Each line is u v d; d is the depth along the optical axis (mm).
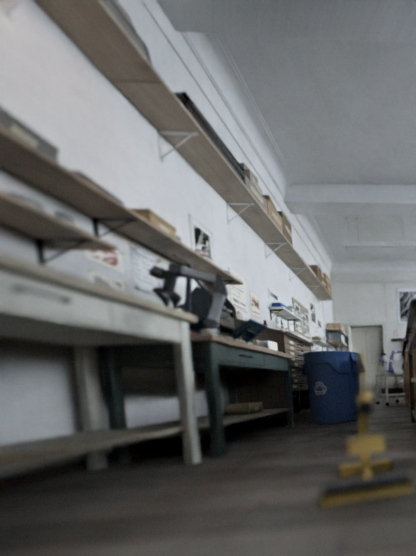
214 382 1478
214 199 2479
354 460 1308
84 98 1446
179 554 610
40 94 1261
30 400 1174
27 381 1168
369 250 6237
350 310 6974
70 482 1169
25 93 1209
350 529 683
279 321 3477
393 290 7036
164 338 1247
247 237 3015
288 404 2509
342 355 2564
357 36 2193
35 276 796
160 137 1911
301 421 2915
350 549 599
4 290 739
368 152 3603
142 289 1721
